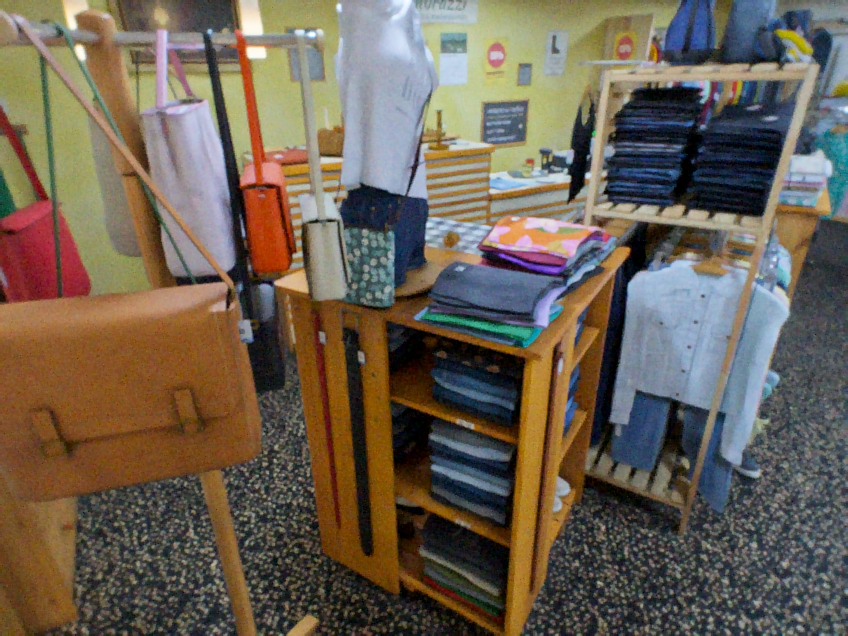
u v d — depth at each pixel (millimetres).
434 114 5213
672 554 2130
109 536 2259
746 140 1652
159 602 1981
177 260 946
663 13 6130
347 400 1645
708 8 1835
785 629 1864
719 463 2103
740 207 1724
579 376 1982
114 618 1933
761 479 2498
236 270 1430
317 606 1948
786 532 2228
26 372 728
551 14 5431
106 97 918
